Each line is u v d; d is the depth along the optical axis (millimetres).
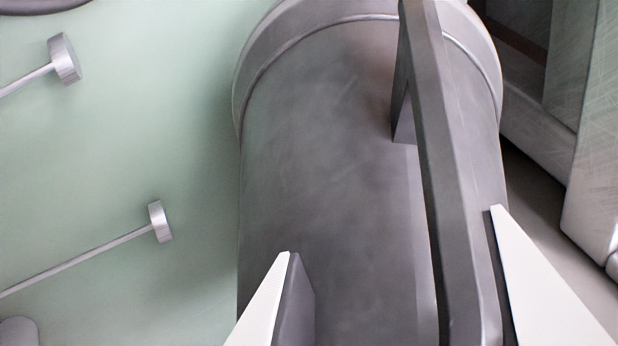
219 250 248
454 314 68
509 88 337
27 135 180
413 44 104
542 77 337
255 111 155
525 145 340
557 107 297
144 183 212
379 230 109
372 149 120
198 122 211
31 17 163
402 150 120
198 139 214
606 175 257
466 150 87
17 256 200
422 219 111
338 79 135
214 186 229
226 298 265
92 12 171
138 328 248
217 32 196
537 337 65
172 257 237
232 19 197
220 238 245
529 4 341
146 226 213
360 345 96
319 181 120
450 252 73
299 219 118
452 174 81
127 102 193
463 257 72
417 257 105
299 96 139
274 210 125
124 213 214
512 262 76
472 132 133
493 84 164
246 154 154
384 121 125
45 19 165
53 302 218
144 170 209
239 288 132
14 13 155
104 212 210
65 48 160
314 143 127
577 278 286
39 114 179
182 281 246
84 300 225
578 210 288
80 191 200
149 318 248
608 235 270
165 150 210
